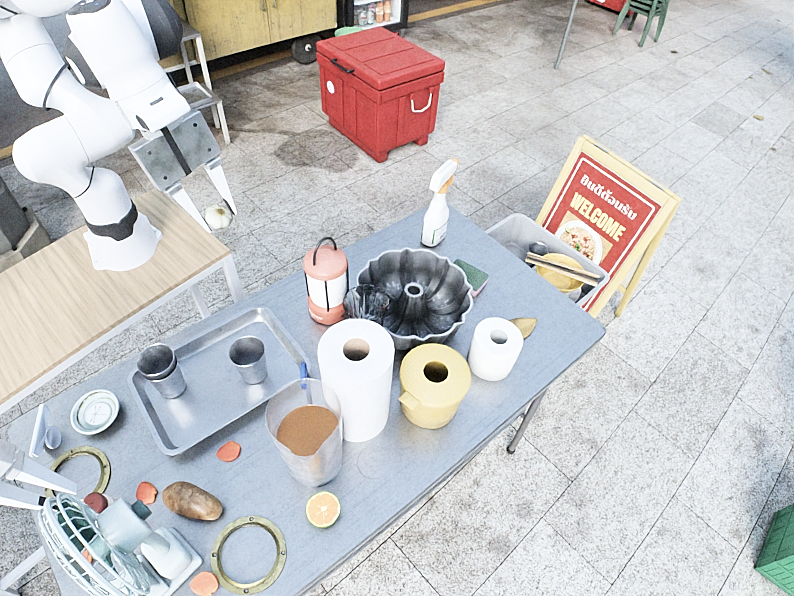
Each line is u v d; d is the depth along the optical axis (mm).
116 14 562
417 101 2598
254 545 762
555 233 1852
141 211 1275
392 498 830
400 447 892
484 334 958
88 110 892
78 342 992
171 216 1269
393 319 1067
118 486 801
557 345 1070
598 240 1713
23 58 817
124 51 583
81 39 561
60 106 898
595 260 1744
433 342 980
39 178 871
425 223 1196
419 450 891
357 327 785
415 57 2513
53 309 1043
